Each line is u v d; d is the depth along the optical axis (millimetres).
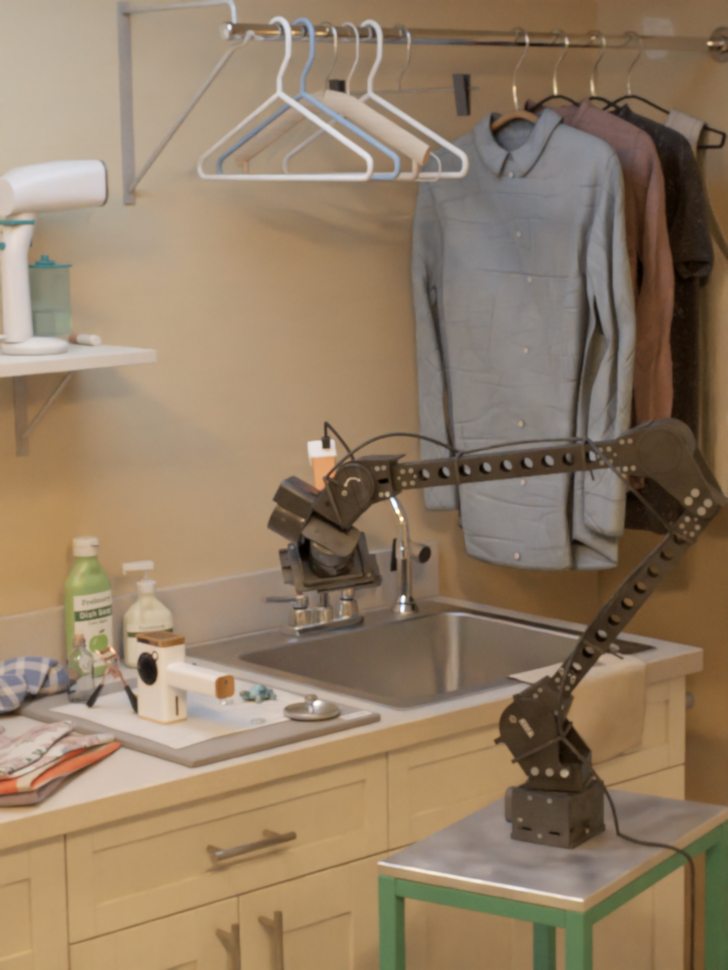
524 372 3696
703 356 3769
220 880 2995
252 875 3032
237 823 3015
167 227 3573
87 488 3521
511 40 3603
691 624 4177
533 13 4068
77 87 3432
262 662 3615
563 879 2719
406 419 3962
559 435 3619
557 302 3638
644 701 3487
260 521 3763
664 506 3720
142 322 3559
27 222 3235
